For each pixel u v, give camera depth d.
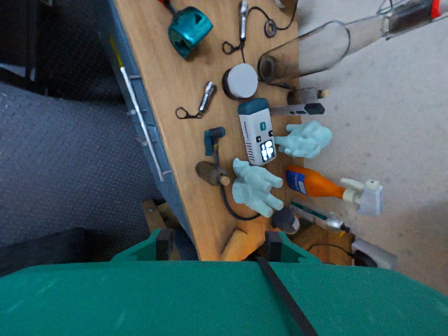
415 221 0.460
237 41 0.394
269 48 0.441
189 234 0.628
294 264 0.099
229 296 0.078
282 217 0.527
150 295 0.078
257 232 0.533
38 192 0.920
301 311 0.068
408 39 0.376
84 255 0.849
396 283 0.092
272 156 0.448
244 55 0.408
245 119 0.404
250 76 0.376
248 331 0.066
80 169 0.980
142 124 0.409
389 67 0.406
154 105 0.330
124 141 1.058
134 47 0.302
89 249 1.001
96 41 0.931
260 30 0.419
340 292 0.084
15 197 0.889
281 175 0.545
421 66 0.373
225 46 0.382
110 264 0.094
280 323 0.069
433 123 0.383
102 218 1.071
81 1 0.890
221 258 0.449
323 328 0.069
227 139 0.423
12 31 0.664
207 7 0.351
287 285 0.085
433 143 0.392
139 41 0.304
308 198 0.709
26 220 0.920
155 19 0.311
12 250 0.861
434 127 0.384
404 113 0.409
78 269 0.091
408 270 0.513
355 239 0.603
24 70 0.685
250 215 0.506
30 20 0.686
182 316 0.070
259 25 0.415
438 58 0.356
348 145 0.521
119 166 1.067
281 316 0.071
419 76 0.378
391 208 0.489
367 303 0.080
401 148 0.432
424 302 0.084
